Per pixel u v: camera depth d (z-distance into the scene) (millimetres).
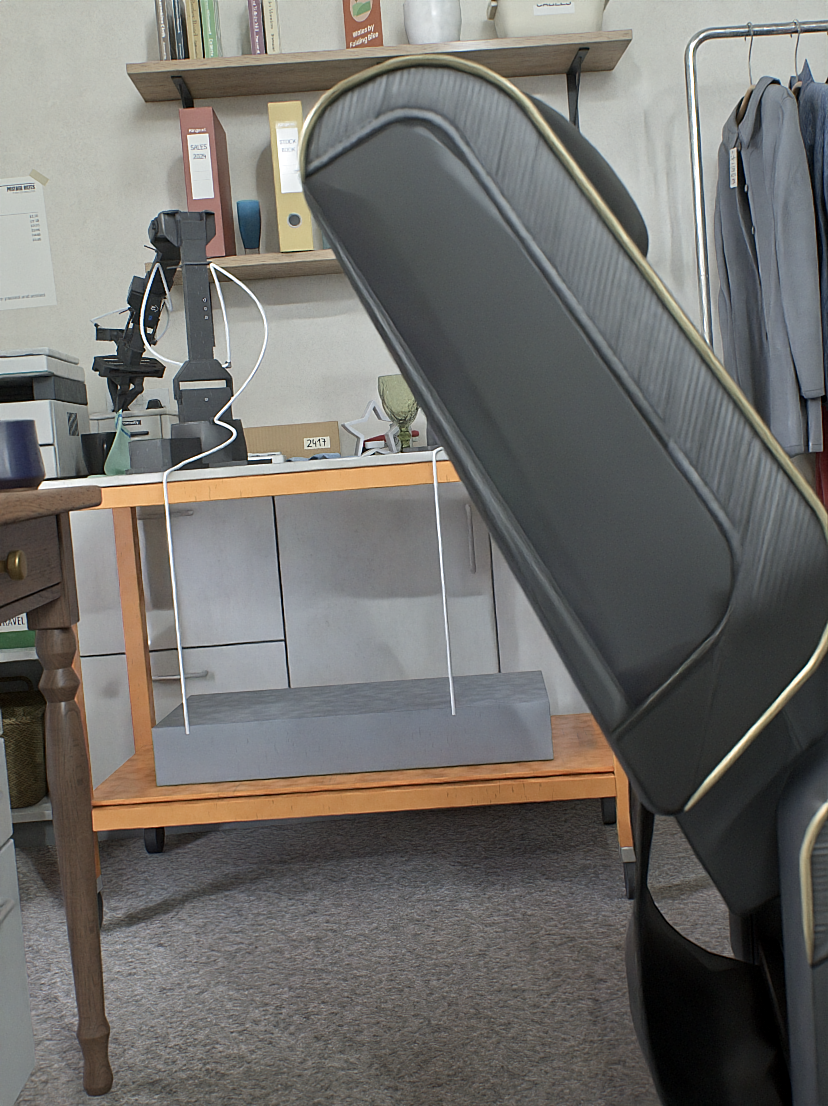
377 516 2740
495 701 2285
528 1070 1634
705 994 1393
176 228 2359
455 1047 1712
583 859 2432
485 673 2771
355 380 3204
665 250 3213
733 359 3094
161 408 3161
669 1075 1188
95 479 2174
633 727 907
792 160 2681
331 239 915
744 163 2897
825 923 853
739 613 890
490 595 2760
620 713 907
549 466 899
